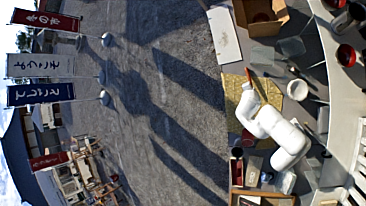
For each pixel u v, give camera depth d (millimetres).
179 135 1910
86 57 3669
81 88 4156
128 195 3169
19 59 1208
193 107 1737
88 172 4224
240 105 459
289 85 564
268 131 358
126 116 2572
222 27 804
